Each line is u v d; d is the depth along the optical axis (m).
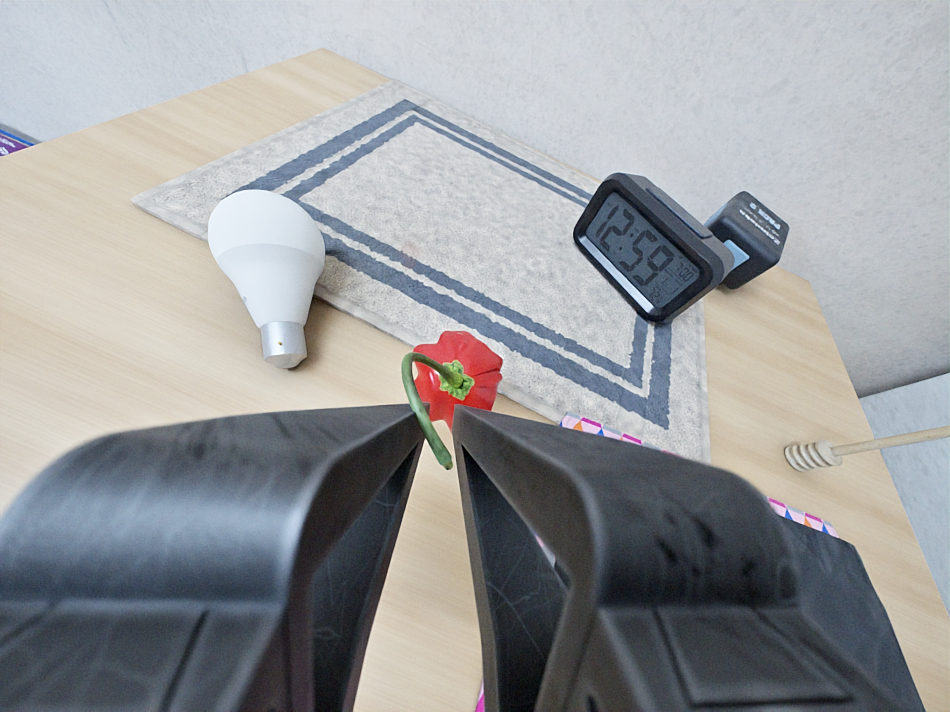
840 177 0.356
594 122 0.393
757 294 0.372
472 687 0.137
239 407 0.169
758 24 0.294
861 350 0.504
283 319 0.172
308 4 0.399
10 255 0.179
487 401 0.137
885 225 0.375
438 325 0.225
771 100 0.328
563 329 0.255
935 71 0.281
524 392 0.216
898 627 0.204
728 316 0.333
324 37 0.421
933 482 0.401
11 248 0.181
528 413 0.213
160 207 0.215
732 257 0.242
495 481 0.052
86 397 0.154
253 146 0.270
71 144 0.228
